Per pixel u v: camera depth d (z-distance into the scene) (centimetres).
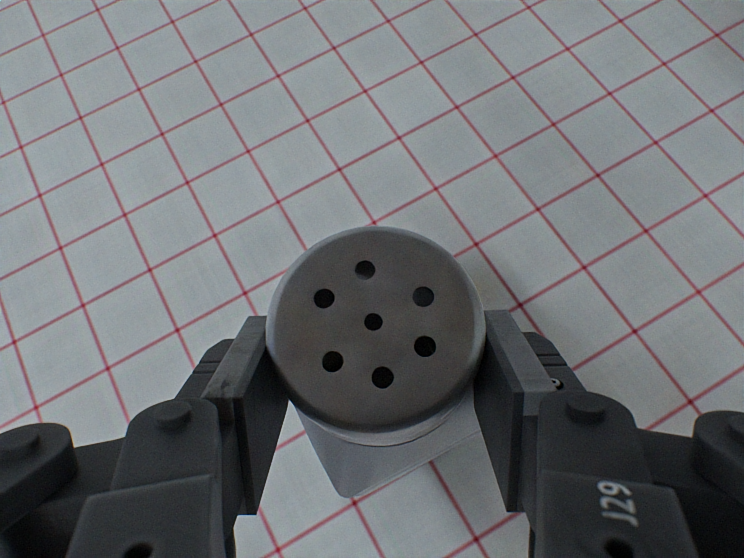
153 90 24.1
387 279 10.0
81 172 22.9
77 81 24.6
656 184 20.8
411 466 13.3
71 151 23.3
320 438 11.9
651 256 19.8
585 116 22.1
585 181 21.1
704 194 20.5
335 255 10.2
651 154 21.3
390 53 23.9
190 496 5.4
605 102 22.3
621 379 18.4
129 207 22.1
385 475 11.9
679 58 22.8
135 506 5.3
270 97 23.5
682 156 21.2
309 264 10.2
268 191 21.9
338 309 9.9
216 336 19.9
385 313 9.8
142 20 25.6
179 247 21.3
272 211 21.6
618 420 7.2
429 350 19.1
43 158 23.3
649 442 7.6
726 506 6.6
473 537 17.1
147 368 19.7
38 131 23.8
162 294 20.7
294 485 18.0
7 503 6.3
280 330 9.8
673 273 19.6
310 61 24.1
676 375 18.3
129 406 19.3
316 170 22.1
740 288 19.2
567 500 5.1
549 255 20.1
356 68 23.8
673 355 18.6
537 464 6.9
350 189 21.7
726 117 21.6
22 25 26.1
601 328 19.1
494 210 20.9
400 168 21.9
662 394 18.1
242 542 17.5
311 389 9.4
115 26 25.6
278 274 20.6
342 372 9.5
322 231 21.1
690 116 21.7
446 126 22.4
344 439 10.7
